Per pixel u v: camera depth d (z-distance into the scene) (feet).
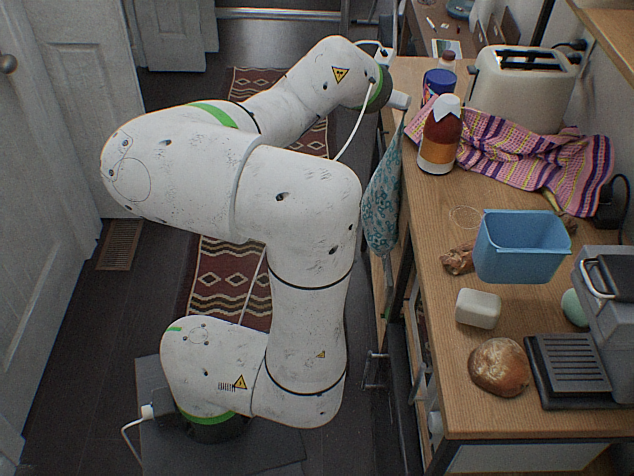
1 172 5.169
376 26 12.388
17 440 5.384
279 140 2.862
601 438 2.938
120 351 6.328
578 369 2.886
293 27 12.180
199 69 10.548
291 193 1.753
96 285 6.976
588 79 4.611
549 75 4.112
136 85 6.308
